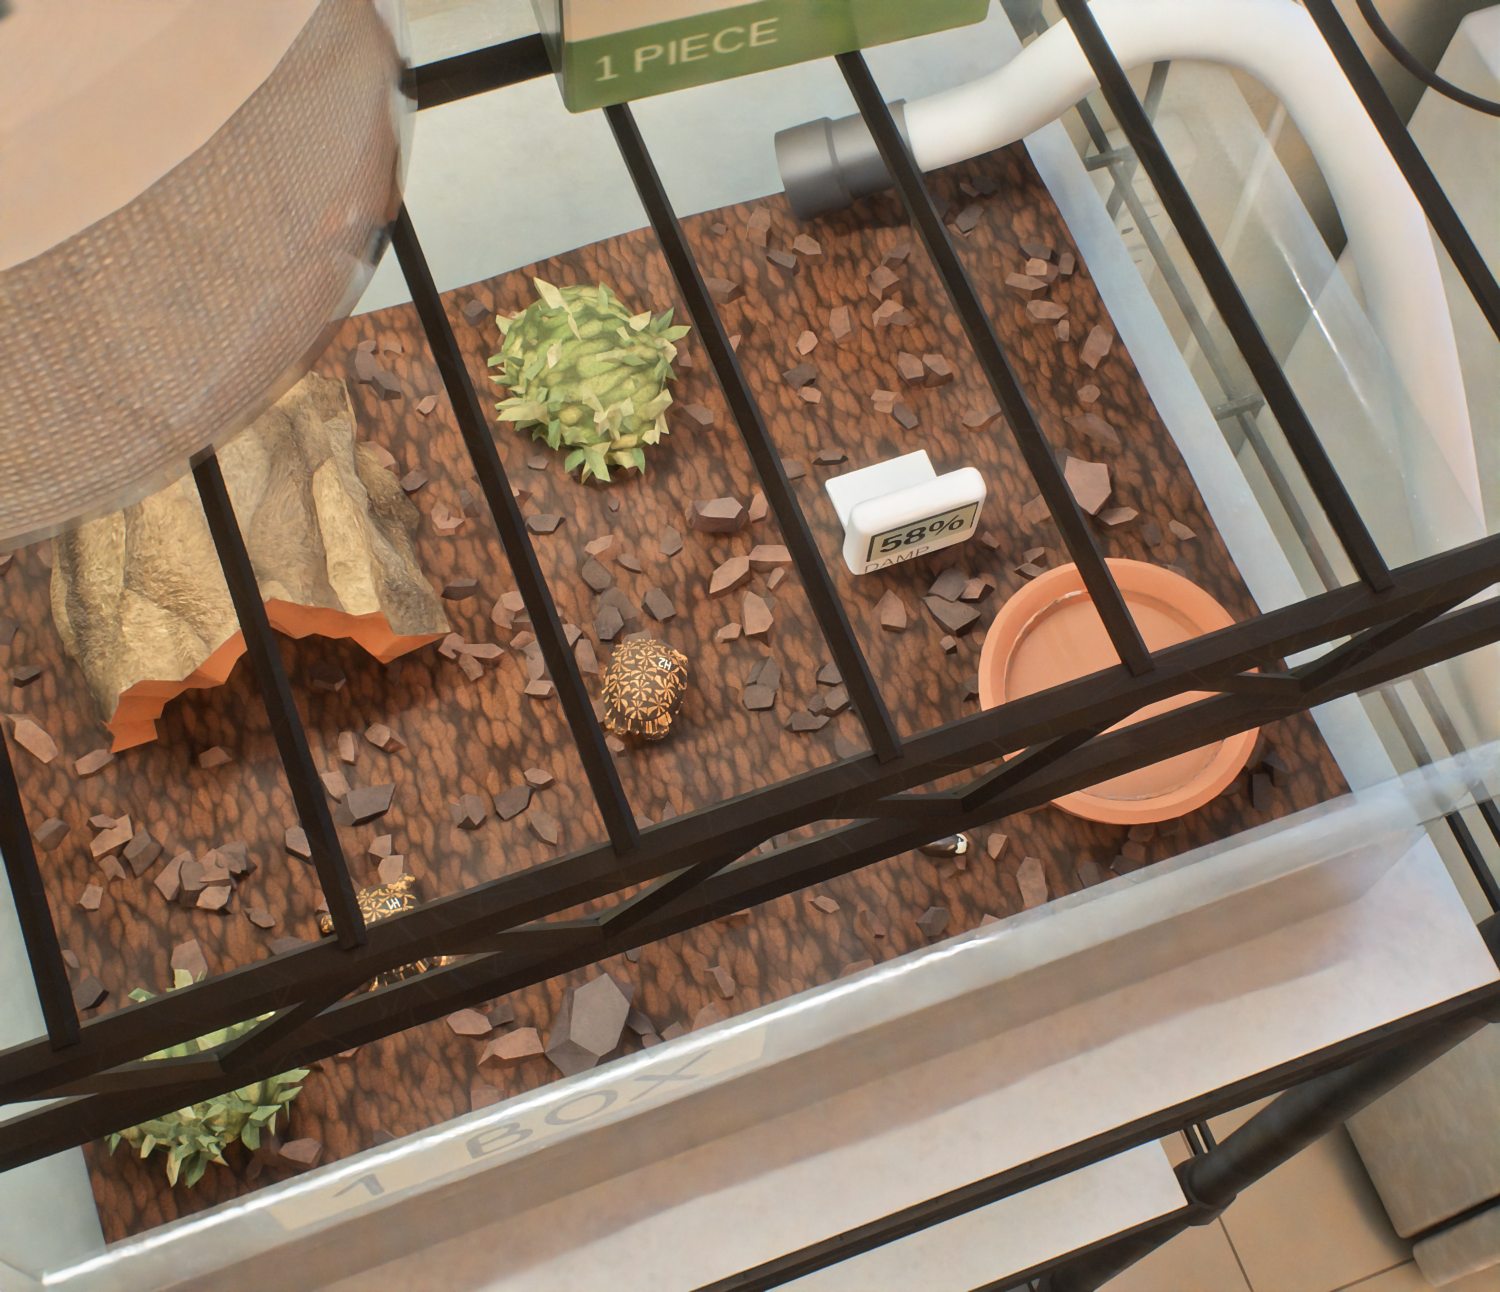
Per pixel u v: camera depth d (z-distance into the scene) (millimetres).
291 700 249
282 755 245
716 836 245
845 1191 672
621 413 707
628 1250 662
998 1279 1104
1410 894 716
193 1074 255
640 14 265
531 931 256
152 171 206
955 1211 699
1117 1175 1125
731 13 270
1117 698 253
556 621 254
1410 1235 1626
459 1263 659
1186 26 642
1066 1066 689
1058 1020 695
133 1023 234
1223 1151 1057
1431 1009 704
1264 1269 1650
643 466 714
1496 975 706
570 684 250
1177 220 279
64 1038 232
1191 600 696
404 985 263
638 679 677
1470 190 1105
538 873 242
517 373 720
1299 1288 1645
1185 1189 1126
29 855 240
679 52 274
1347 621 259
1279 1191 1673
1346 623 259
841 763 249
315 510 659
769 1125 679
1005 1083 687
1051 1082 687
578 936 263
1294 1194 1672
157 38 194
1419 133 1133
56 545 682
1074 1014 696
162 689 646
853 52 286
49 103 189
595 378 707
